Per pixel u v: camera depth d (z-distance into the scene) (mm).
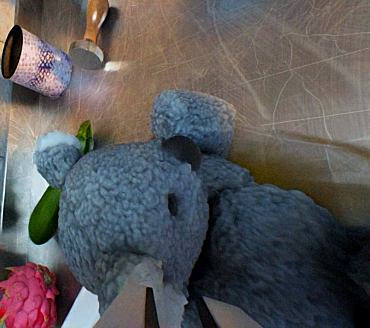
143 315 66
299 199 196
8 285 405
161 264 137
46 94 479
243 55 255
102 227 145
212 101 236
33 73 430
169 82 305
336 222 194
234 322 68
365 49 223
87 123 376
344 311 182
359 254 184
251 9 260
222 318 68
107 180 152
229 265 189
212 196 221
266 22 251
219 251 194
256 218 192
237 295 181
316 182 220
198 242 156
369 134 215
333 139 220
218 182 217
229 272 188
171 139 164
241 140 245
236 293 181
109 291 126
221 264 191
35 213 420
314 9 239
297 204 194
